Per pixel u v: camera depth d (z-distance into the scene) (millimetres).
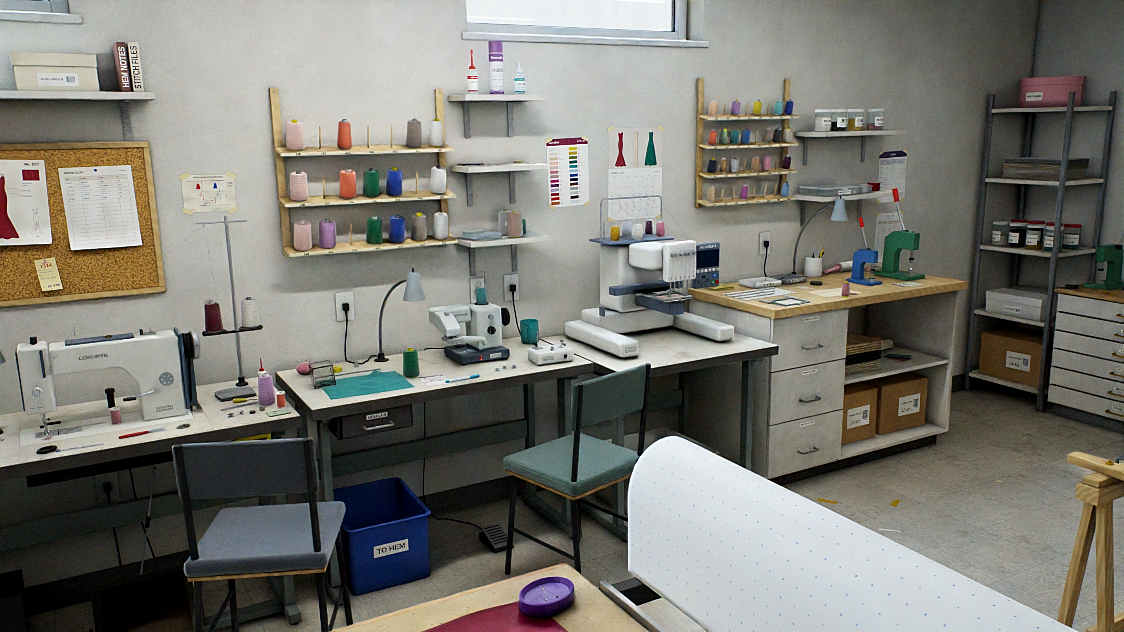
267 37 3293
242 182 3337
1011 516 3904
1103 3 5102
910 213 5181
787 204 4700
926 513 3939
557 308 4112
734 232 4555
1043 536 3720
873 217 5036
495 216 3874
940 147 5207
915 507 4000
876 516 3914
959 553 3581
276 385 3532
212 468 2508
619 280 3946
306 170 3444
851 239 4981
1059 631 945
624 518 3450
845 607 1102
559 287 4097
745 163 4424
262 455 2512
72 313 3138
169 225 3240
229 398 3130
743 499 1302
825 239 4882
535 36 3809
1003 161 5510
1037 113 5500
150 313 3260
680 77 4225
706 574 1335
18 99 2927
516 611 1501
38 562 3226
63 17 2967
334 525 2794
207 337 3372
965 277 5528
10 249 3005
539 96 3680
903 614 1039
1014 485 4227
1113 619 2443
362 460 3612
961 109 5238
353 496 3655
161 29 3120
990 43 5260
